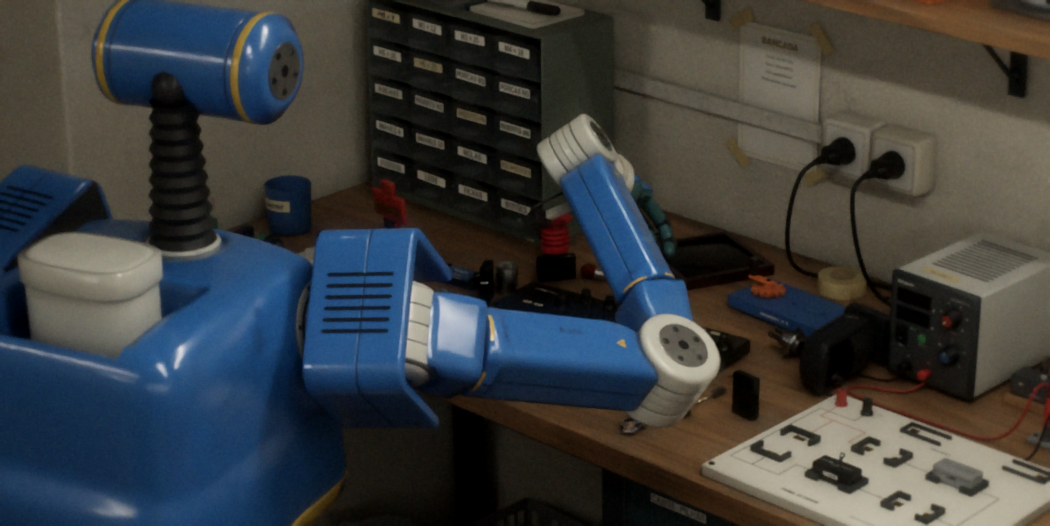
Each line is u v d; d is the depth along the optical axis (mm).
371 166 3668
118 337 2148
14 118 3300
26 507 2169
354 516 3862
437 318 2272
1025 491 2600
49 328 2172
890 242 3211
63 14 3144
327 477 2365
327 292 2223
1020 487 2609
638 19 3432
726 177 3399
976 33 2685
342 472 2399
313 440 2323
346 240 2240
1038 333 2925
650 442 2768
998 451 2696
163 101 2247
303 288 2272
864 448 2707
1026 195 3018
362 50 3583
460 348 2272
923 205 3149
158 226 2295
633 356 2373
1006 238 3063
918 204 3155
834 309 3091
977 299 2795
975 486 2600
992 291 2817
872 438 2717
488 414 2909
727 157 3386
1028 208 3022
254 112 2234
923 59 3075
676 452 2742
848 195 3241
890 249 3215
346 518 3849
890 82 3127
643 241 2505
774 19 3242
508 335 2312
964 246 2956
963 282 2843
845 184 3239
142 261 2150
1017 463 2661
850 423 2773
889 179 3119
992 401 2861
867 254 3248
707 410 2849
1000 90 2999
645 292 2457
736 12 3289
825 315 3072
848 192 3239
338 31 3535
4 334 2159
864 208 3227
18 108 3284
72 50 3172
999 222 3064
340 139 3601
